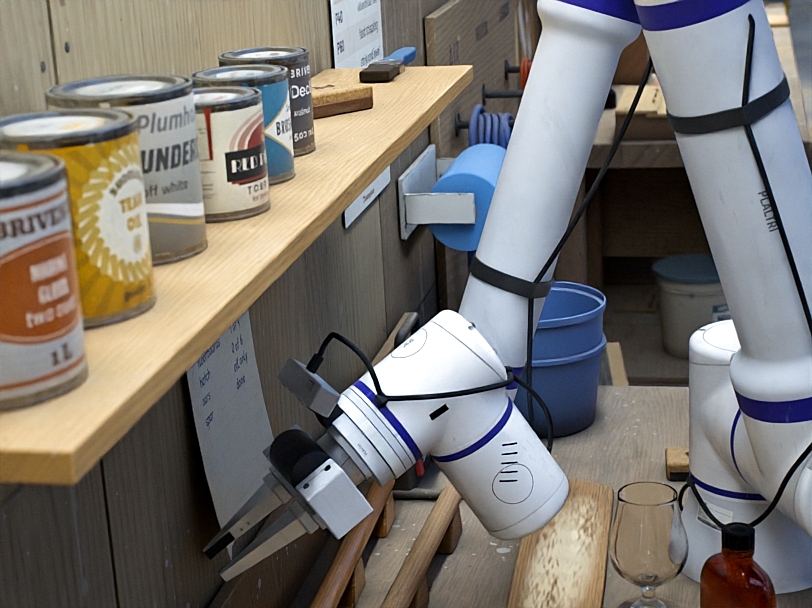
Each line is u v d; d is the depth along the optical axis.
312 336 2.077
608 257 5.846
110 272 1.043
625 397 2.529
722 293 4.627
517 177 1.682
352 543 1.917
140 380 0.941
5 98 1.208
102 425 0.879
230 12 1.736
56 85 1.216
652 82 5.296
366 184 1.492
